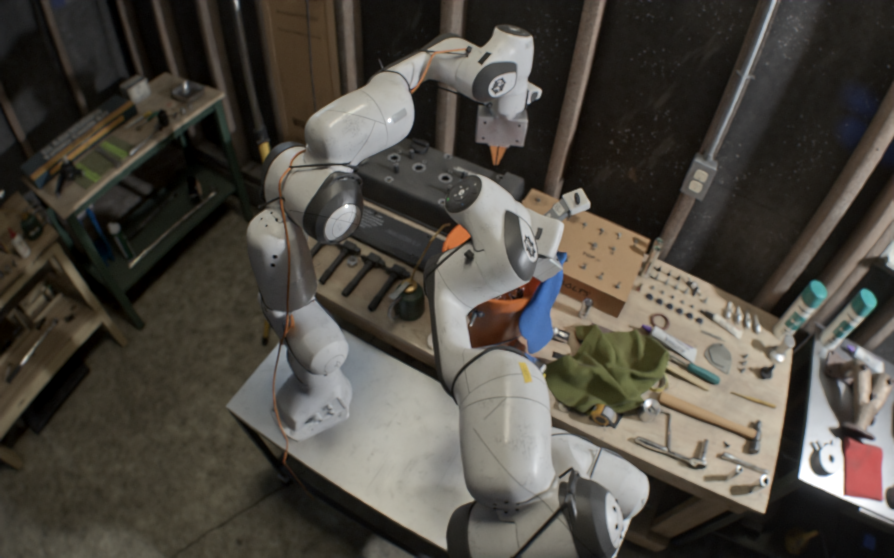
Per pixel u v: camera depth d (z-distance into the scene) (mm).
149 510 1632
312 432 1205
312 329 956
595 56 1292
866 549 1384
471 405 566
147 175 2569
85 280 2244
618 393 1178
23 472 1611
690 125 1280
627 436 1154
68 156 1676
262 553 1597
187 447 1823
